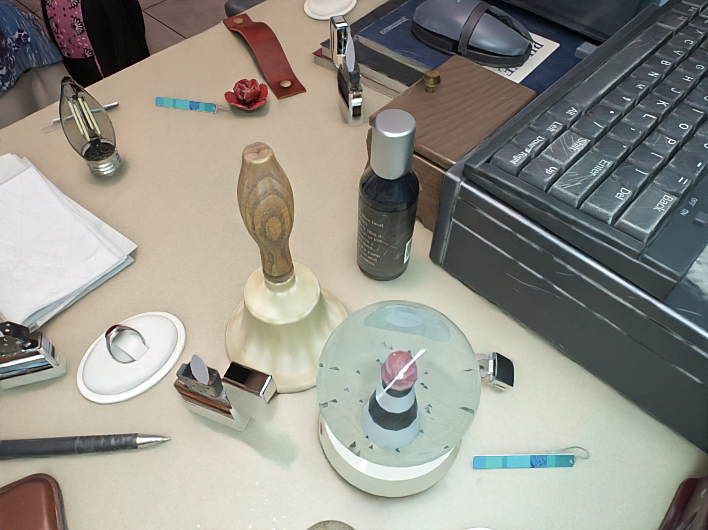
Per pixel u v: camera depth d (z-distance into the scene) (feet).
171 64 1.769
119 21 5.201
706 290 0.901
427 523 0.947
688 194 0.962
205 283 1.249
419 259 1.297
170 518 0.947
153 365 1.092
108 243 1.277
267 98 1.664
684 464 1.011
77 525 0.937
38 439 0.998
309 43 1.850
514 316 1.179
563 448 1.028
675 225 0.890
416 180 1.067
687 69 1.167
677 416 1.003
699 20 1.306
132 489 0.975
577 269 0.965
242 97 1.577
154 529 0.935
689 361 0.905
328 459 0.967
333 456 0.940
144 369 1.083
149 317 1.155
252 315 1.008
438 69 1.362
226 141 1.544
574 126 1.054
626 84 1.140
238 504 0.962
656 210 0.898
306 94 1.678
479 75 1.349
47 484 0.948
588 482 0.991
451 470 1.002
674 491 0.981
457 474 0.998
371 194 1.049
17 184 1.330
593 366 1.090
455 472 1.000
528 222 0.988
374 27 1.739
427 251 1.312
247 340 1.078
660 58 1.200
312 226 1.356
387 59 1.682
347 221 1.367
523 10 1.824
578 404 1.082
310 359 1.077
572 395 1.093
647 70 1.171
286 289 0.990
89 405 1.069
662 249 0.858
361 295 1.234
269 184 0.766
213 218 1.368
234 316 1.162
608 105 1.104
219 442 1.029
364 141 1.549
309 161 1.497
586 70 1.206
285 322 0.994
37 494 0.929
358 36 1.756
